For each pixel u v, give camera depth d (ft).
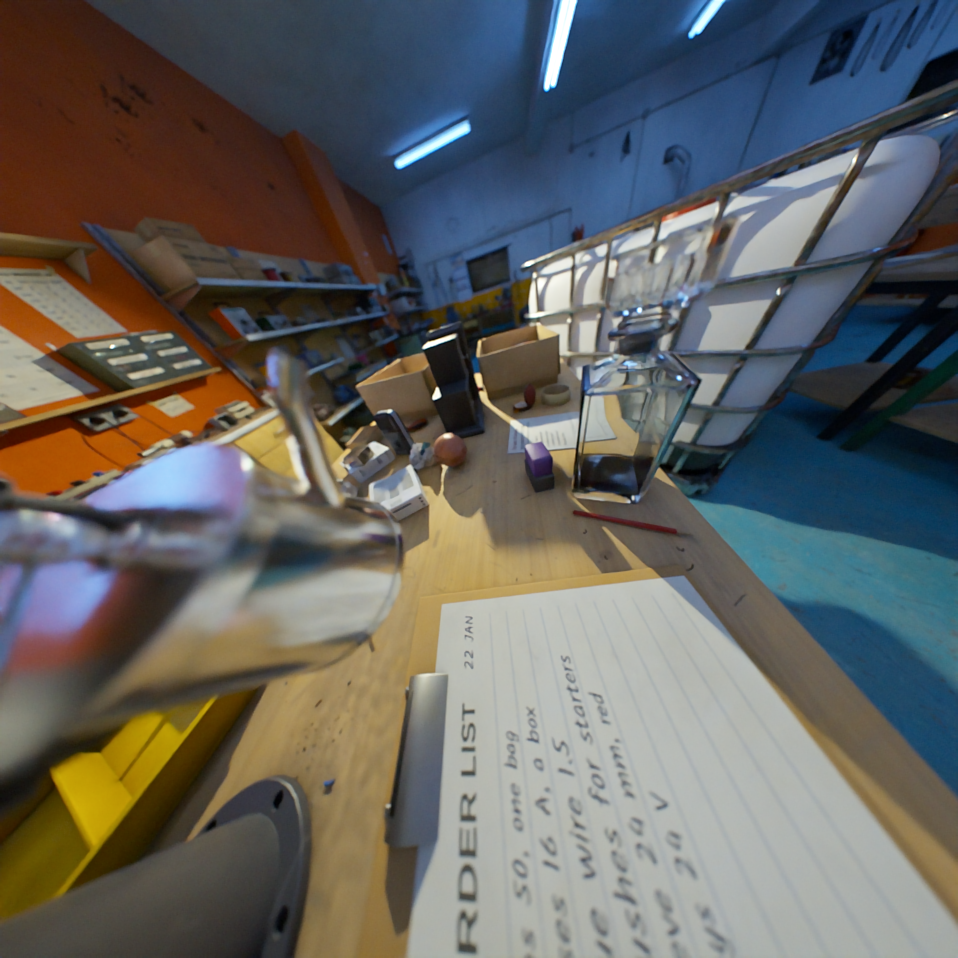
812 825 0.356
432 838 0.430
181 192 4.806
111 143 3.985
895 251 1.560
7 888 0.525
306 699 0.676
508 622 0.684
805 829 0.355
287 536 0.275
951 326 2.568
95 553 0.212
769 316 2.019
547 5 5.900
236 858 0.414
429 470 1.504
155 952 0.305
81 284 3.527
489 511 1.079
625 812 0.404
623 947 0.326
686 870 0.354
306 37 5.233
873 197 1.504
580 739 0.480
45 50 3.482
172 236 3.881
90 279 3.610
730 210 1.971
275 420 4.496
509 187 12.376
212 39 4.803
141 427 3.914
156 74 4.660
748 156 11.046
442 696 0.586
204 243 4.227
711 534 0.745
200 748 0.609
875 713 0.424
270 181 6.803
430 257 14.686
